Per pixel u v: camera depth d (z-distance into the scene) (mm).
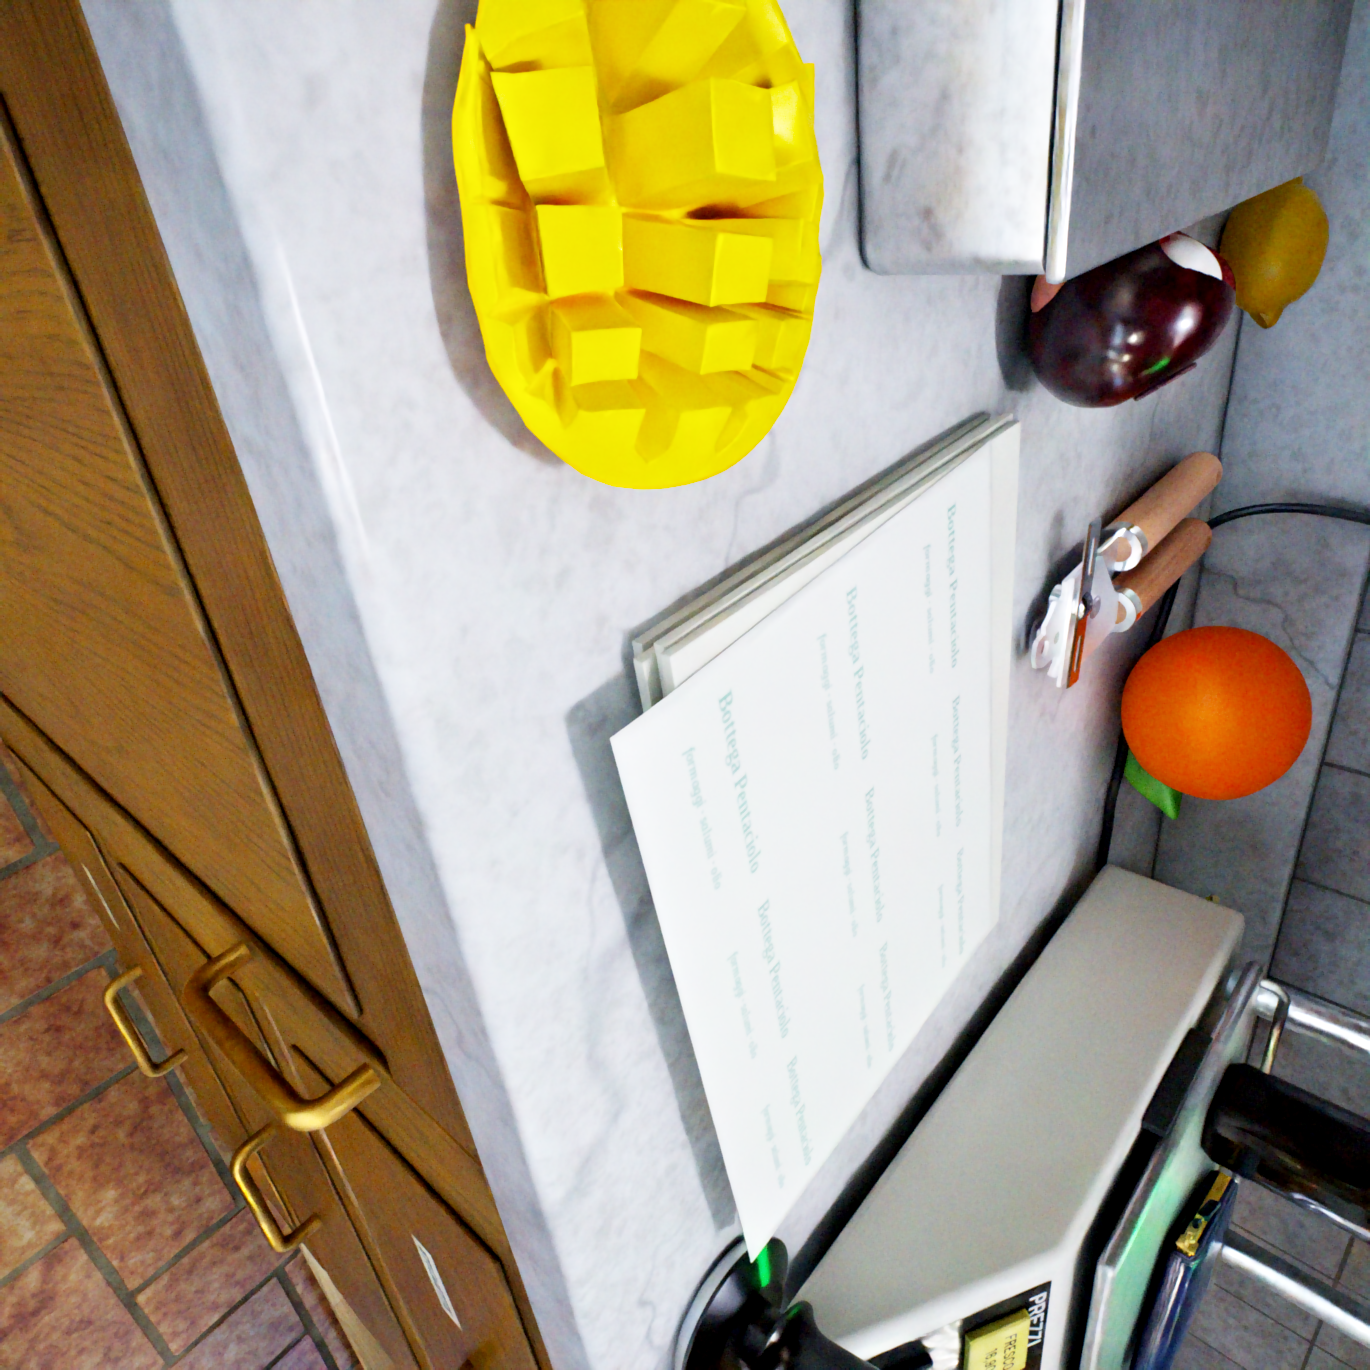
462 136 168
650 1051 303
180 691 329
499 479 204
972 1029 537
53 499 334
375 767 222
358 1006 364
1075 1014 523
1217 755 514
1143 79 244
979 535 345
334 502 180
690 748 251
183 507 243
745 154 179
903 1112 488
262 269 160
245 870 382
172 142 160
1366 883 675
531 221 187
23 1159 1075
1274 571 614
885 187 262
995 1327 418
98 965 1082
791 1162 363
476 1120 294
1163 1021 513
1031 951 583
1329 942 712
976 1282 413
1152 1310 516
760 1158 343
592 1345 325
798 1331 363
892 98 250
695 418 201
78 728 509
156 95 157
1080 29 215
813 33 240
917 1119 507
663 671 241
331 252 166
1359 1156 481
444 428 191
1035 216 239
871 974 374
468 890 228
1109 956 554
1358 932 694
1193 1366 1020
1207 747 515
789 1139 357
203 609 284
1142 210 265
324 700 226
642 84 187
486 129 170
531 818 237
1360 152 499
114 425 255
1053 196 232
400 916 258
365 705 210
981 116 237
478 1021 251
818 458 288
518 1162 283
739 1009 305
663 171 184
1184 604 640
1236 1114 509
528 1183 285
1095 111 229
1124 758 607
